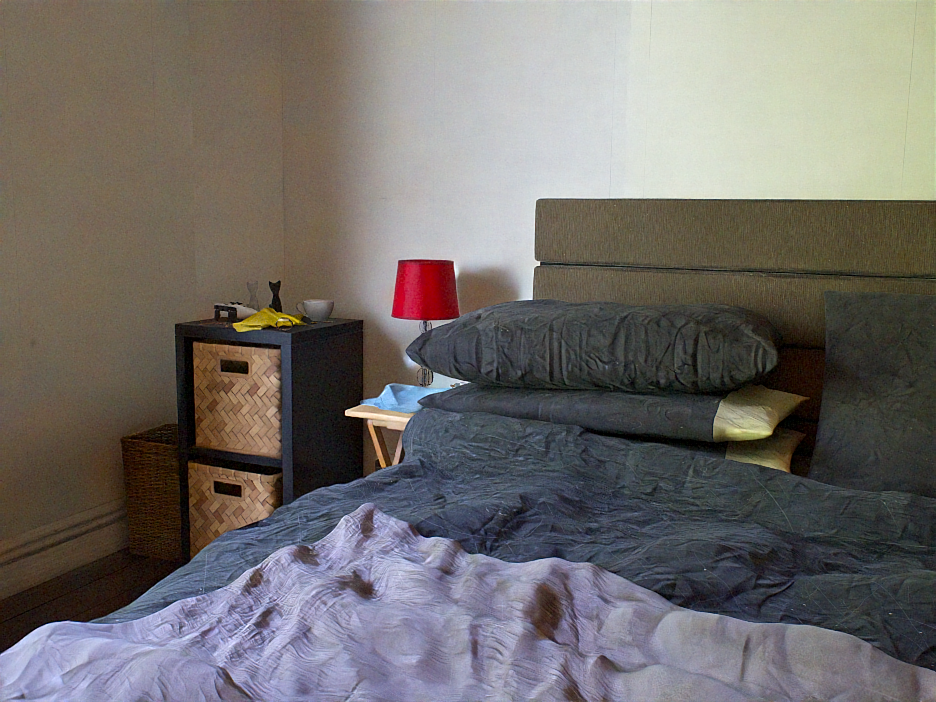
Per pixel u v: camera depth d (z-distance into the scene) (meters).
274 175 3.099
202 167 3.220
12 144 2.574
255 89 3.088
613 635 0.938
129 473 3.008
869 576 1.107
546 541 1.316
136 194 3.006
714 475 1.434
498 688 0.851
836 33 2.004
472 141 2.786
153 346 3.127
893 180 1.993
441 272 2.614
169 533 2.933
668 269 2.166
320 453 2.775
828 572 1.203
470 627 0.923
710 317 1.745
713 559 1.146
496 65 2.724
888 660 0.811
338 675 0.872
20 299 2.635
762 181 2.105
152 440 3.097
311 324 2.800
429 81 2.820
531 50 2.674
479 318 1.893
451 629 0.929
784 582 1.117
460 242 2.844
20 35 2.571
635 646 0.915
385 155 2.915
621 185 2.614
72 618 2.527
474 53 2.748
